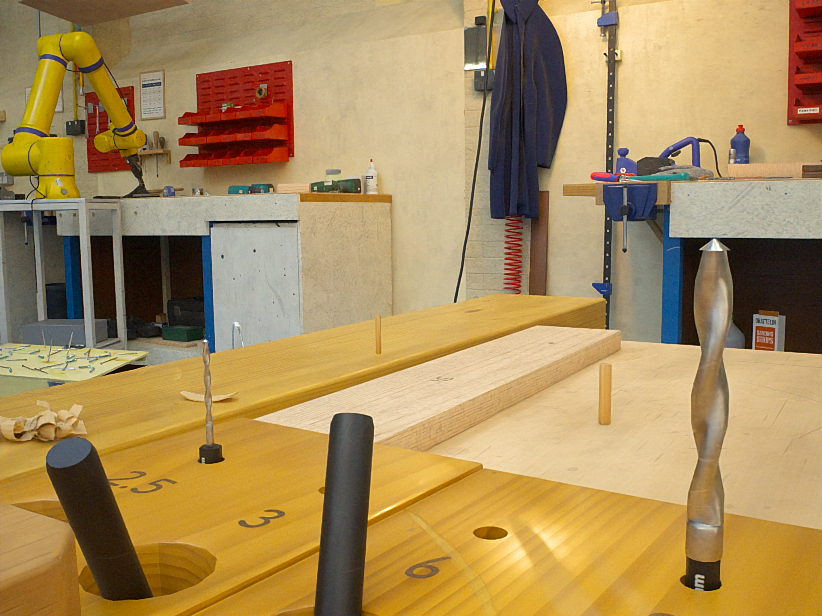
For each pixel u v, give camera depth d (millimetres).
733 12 3127
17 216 4792
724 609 161
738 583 172
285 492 232
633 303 3459
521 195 3501
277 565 184
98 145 4326
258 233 3557
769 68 3083
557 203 3588
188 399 645
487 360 835
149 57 5076
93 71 3972
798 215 2420
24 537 97
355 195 3755
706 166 3245
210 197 3652
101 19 4782
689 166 2920
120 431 549
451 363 821
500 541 198
